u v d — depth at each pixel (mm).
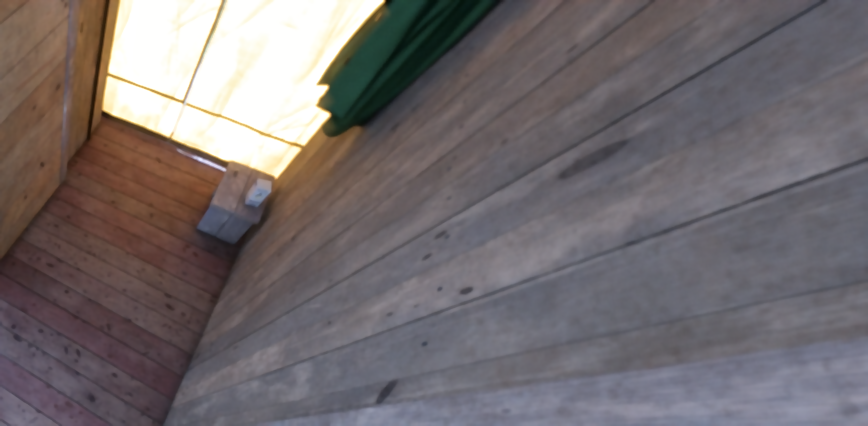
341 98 1010
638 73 391
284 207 1460
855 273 210
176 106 1984
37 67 1225
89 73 1757
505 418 283
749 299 241
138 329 1651
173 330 1649
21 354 1599
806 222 236
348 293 694
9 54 1058
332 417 467
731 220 268
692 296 266
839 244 220
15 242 1869
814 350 175
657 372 220
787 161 257
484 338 397
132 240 1873
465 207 526
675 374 213
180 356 1593
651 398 217
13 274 1783
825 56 266
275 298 1034
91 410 1491
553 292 356
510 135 518
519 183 459
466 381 390
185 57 1763
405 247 606
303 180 1408
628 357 280
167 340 1627
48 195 1945
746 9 329
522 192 448
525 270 393
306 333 764
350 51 977
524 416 272
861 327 199
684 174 307
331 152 1261
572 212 378
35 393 1522
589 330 313
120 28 1822
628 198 337
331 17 1365
